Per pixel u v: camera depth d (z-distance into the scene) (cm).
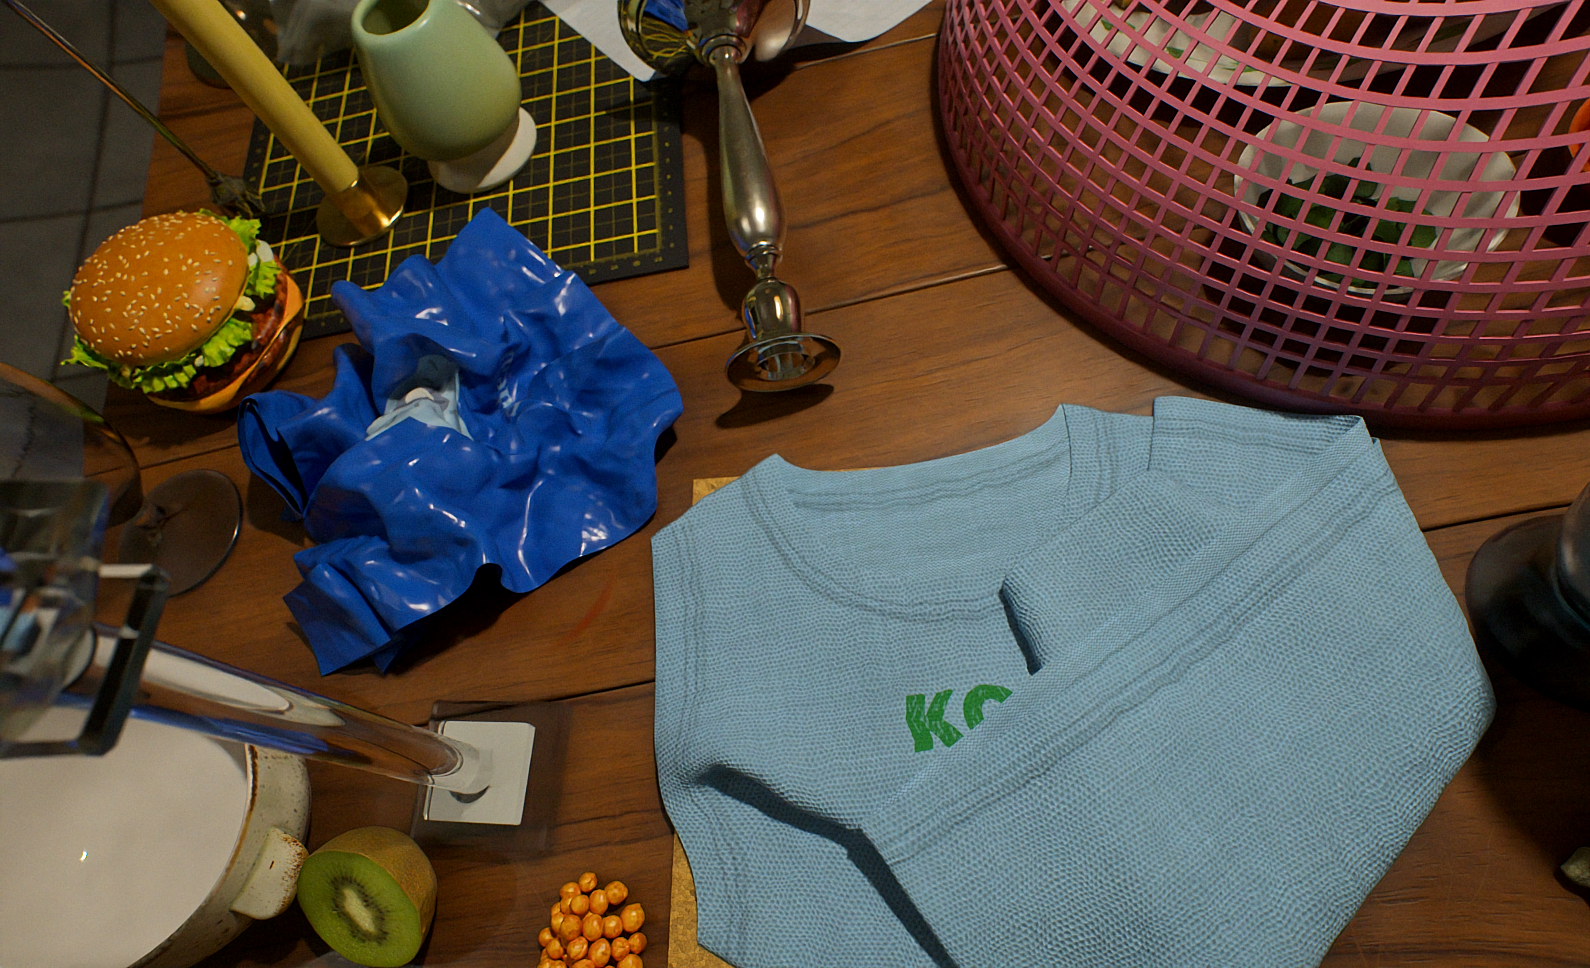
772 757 36.2
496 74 49.1
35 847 39.6
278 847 36.1
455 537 39.5
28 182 180.4
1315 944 31.4
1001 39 52.9
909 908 35.0
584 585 43.3
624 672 41.3
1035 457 41.6
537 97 56.9
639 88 55.6
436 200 54.7
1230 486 39.6
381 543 40.5
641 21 48.1
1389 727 33.2
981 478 41.6
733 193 44.5
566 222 52.2
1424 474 38.9
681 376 47.1
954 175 49.4
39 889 39.3
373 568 40.3
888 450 43.5
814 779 35.7
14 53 194.9
